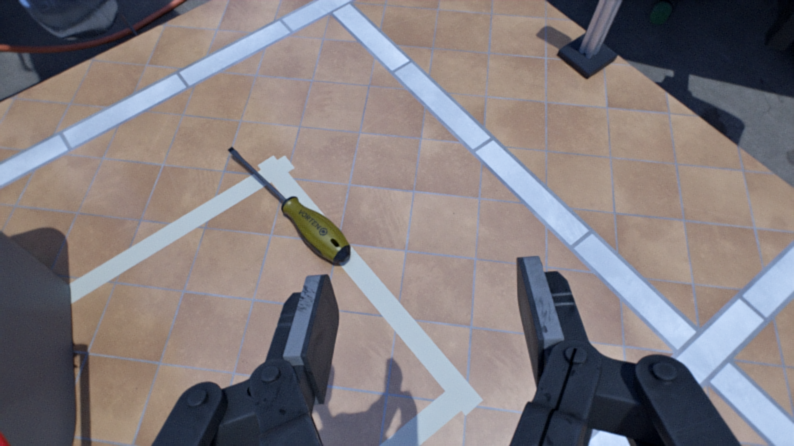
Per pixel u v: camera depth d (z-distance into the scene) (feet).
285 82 2.363
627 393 0.390
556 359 0.406
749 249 1.950
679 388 0.368
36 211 2.071
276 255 1.967
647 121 2.231
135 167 2.161
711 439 0.335
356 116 2.267
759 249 1.949
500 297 1.878
